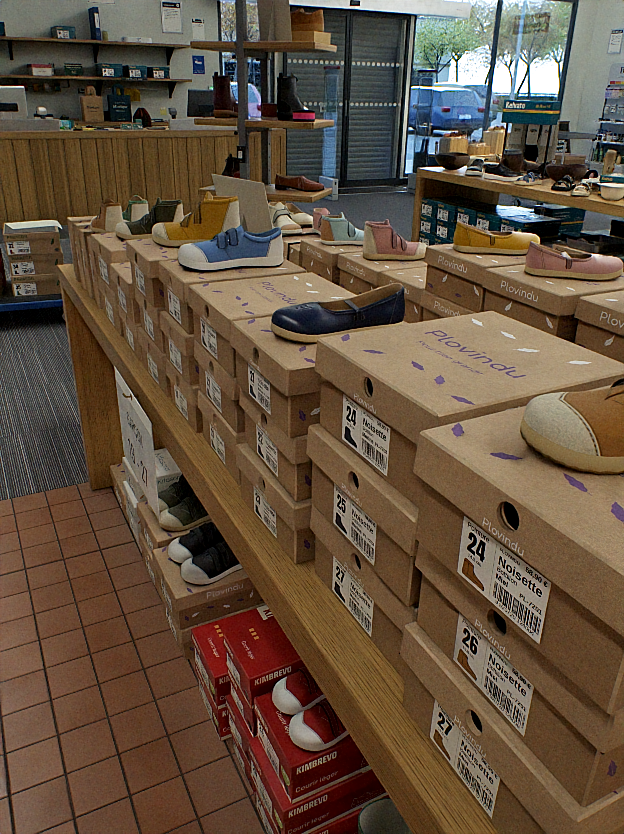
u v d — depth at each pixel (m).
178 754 1.488
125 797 1.398
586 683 0.403
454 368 0.618
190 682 1.667
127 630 1.821
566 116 11.185
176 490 1.953
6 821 1.346
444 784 0.564
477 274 1.153
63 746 1.500
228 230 1.089
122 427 1.476
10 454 2.663
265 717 1.213
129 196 6.419
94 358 2.243
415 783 0.565
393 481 0.610
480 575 0.474
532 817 0.484
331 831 1.254
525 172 4.728
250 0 8.174
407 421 0.563
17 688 1.641
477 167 4.498
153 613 1.882
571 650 0.409
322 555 0.775
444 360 0.636
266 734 1.213
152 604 1.913
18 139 5.827
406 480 0.590
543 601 0.421
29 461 2.617
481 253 1.218
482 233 1.206
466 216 4.584
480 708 0.515
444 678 0.550
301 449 0.755
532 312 1.044
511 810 0.506
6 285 4.240
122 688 1.647
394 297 0.795
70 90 7.851
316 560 0.794
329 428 0.704
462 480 0.466
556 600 0.412
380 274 1.447
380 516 0.615
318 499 0.744
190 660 1.731
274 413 0.773
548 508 0.412
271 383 0.764
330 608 0.752
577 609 0.398
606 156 3.955
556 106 4.217
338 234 1.651
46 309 4.355
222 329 0.883
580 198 3.690
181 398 1.155
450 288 1.233
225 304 0.909
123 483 2.162
